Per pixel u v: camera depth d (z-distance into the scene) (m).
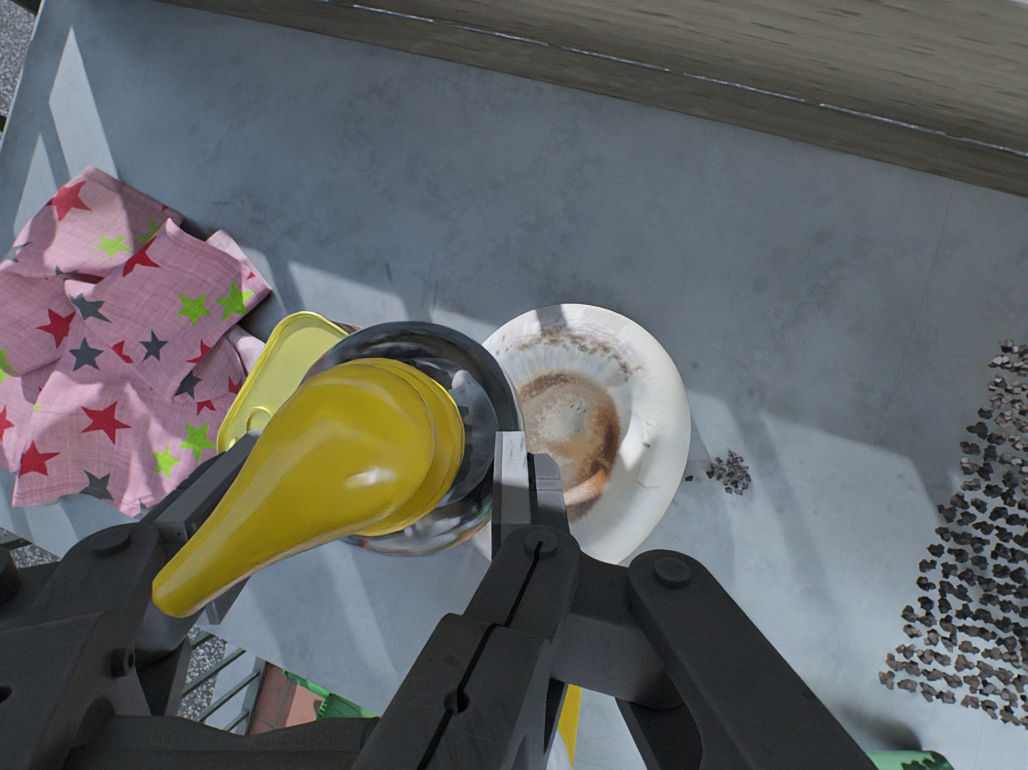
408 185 0.350
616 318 0.286
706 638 0.062
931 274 0.294
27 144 0.408
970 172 0.292
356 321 0.355
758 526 0.309
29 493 0.364
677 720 0.072
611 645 0.072
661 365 0.277
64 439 0.370
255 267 0.369
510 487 0.095
